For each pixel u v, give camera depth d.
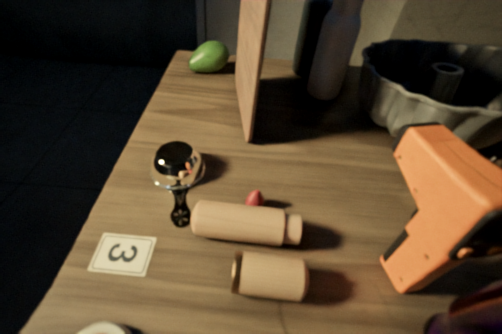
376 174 0.410
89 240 0.310
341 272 0.301
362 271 0.303
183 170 0.358
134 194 0.359
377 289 0.290
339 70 0.491
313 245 0.322
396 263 0.284
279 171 0.403
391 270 0.293
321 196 0.375
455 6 0.776
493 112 0.356
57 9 1.867
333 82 0.506
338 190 0.384
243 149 0.432
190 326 0.256
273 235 0.294
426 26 0.805
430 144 0.229
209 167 0.401
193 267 0.296
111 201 0.349
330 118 0.503
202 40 1.326
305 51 0.557
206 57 0.558
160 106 0.500
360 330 0.262
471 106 0.523
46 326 0.251
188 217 0.337
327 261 0.310
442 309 0.281
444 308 0.282
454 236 0.211
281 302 0.276
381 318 0.270
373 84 0.439
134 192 0.361
